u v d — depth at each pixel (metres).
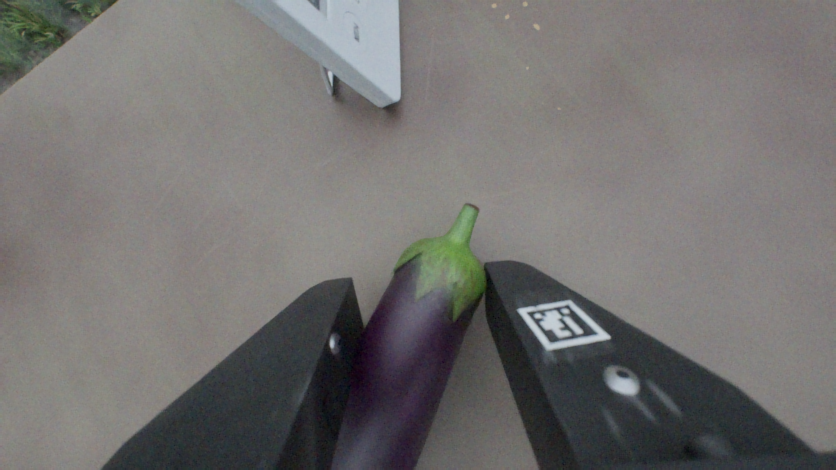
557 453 0.053
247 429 0.056
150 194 0.153
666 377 0.056
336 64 0.108
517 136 0.132
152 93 0.159
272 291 0.139
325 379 0.073
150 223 0.151
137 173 0.155
